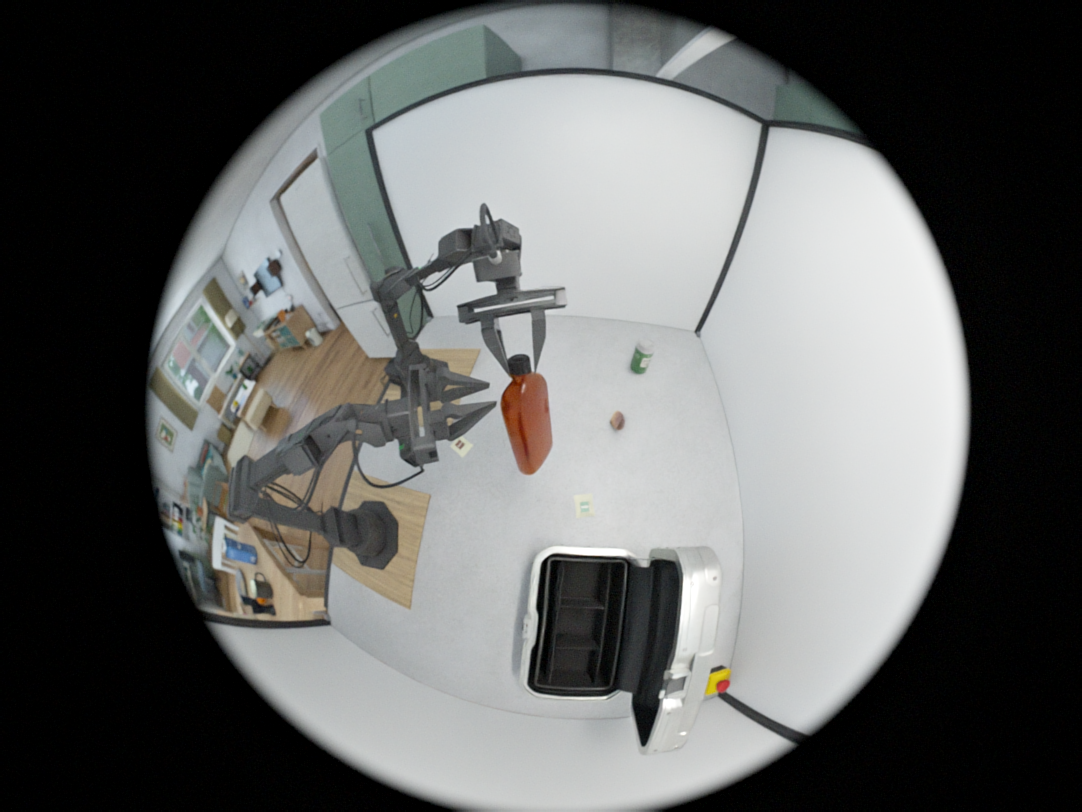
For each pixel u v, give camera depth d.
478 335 0.894
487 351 0.843
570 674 0.297
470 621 0.397
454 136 0.327
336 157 0.334
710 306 0.761
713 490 0.556
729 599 0.385
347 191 0.560
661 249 0.632
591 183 0.481
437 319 0.977
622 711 0.236
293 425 1.490
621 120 0.285
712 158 0.309
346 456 1.345
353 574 0.409
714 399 0.715
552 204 0.554
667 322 0.893
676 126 0.258
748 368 0.560
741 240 0.491
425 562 0.471
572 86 0.199
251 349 1.882
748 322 0.544
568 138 0.358
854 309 0.164
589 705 0.259
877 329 0.117
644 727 0.107
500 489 0.583
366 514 0.454
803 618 0.157
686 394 0.727
